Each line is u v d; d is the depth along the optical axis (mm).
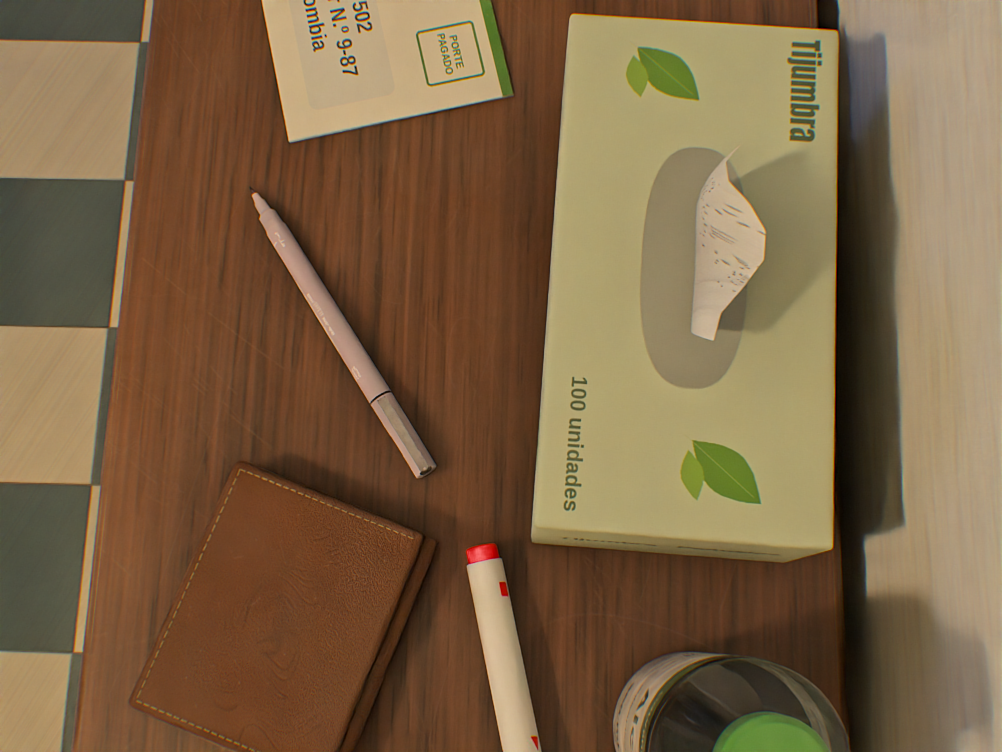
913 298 439
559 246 435
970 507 379
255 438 492
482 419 493
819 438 416
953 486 395
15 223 1437
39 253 1427
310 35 535
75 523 1347
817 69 451
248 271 510
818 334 425
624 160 443
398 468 488
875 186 490
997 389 360
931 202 422
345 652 450
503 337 501
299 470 489
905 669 438
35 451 1368
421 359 500
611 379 422
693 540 412
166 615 475
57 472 1362
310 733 443
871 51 500
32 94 1479
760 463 414
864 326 501
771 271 431
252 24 539
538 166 520
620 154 443
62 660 1311
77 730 466
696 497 412
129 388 498
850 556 514
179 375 500
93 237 1432
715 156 442
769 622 471
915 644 428
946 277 405
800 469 414
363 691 453
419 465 476
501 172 520
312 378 498
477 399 495
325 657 450
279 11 538
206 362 501
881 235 480
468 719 464
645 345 425
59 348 1398
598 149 444
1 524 1348
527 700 453
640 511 411
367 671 449
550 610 474
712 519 410
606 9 538
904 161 453
